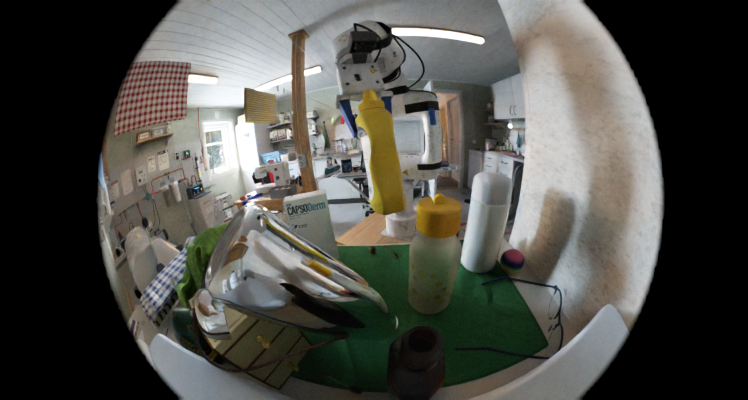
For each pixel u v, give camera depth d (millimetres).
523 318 165
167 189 1129
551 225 211
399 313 231
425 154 491
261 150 2962
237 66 1147
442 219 169
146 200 760
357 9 826
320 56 1625
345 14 877
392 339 189
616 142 55
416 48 1611
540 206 244
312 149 3428
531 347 114
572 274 141
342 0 681
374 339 190
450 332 185
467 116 3044
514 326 159
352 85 263
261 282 68
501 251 330
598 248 96
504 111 2108
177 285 158
